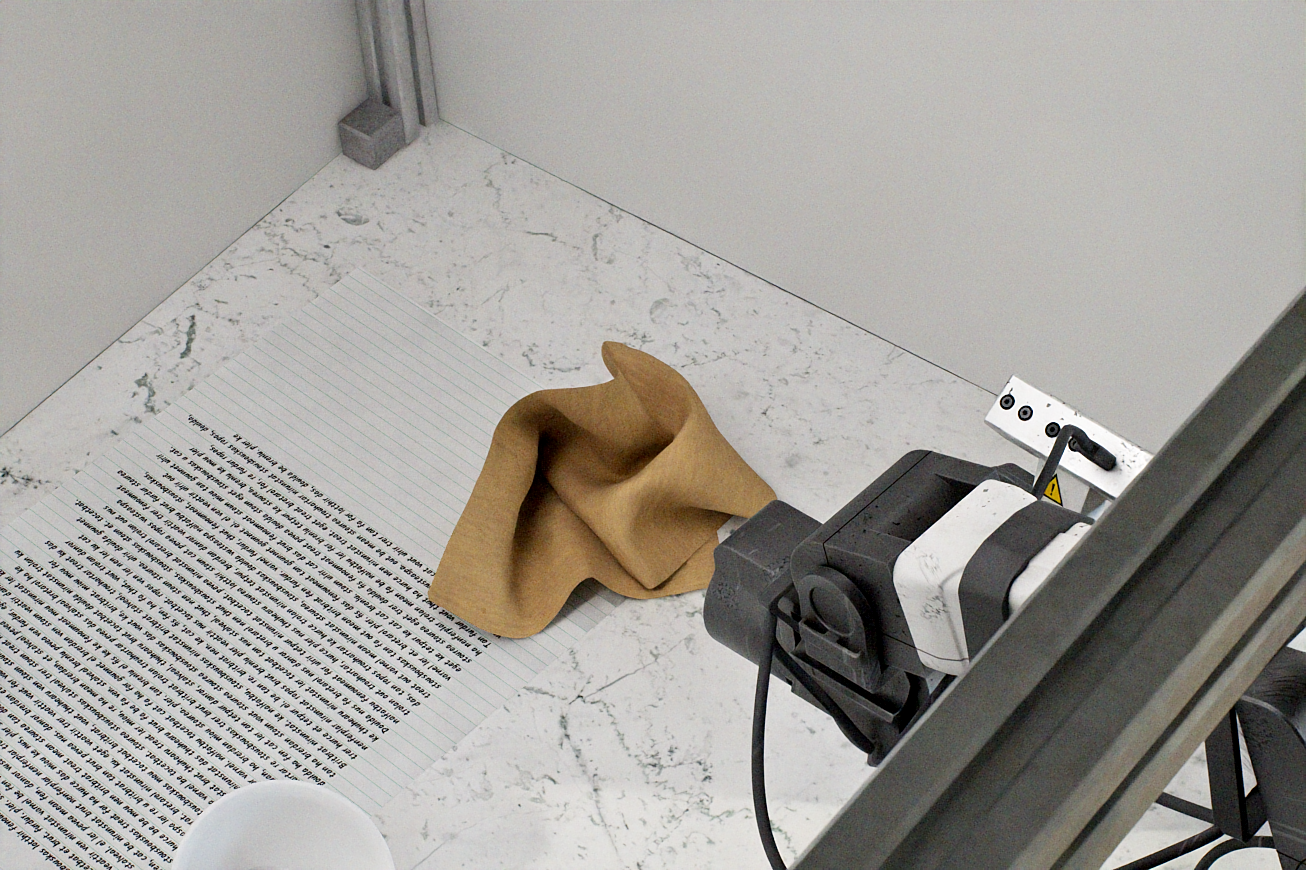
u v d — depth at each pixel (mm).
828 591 1304
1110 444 1380
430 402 1879
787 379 1881
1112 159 1683
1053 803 520
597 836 1670
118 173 1856
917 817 520
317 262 1961
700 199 1925
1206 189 1653
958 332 1851
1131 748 531
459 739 1715
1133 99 1646
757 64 1814
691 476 1764
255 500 1834
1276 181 1619
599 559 1778
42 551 1814
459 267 1953
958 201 1780
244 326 1927
